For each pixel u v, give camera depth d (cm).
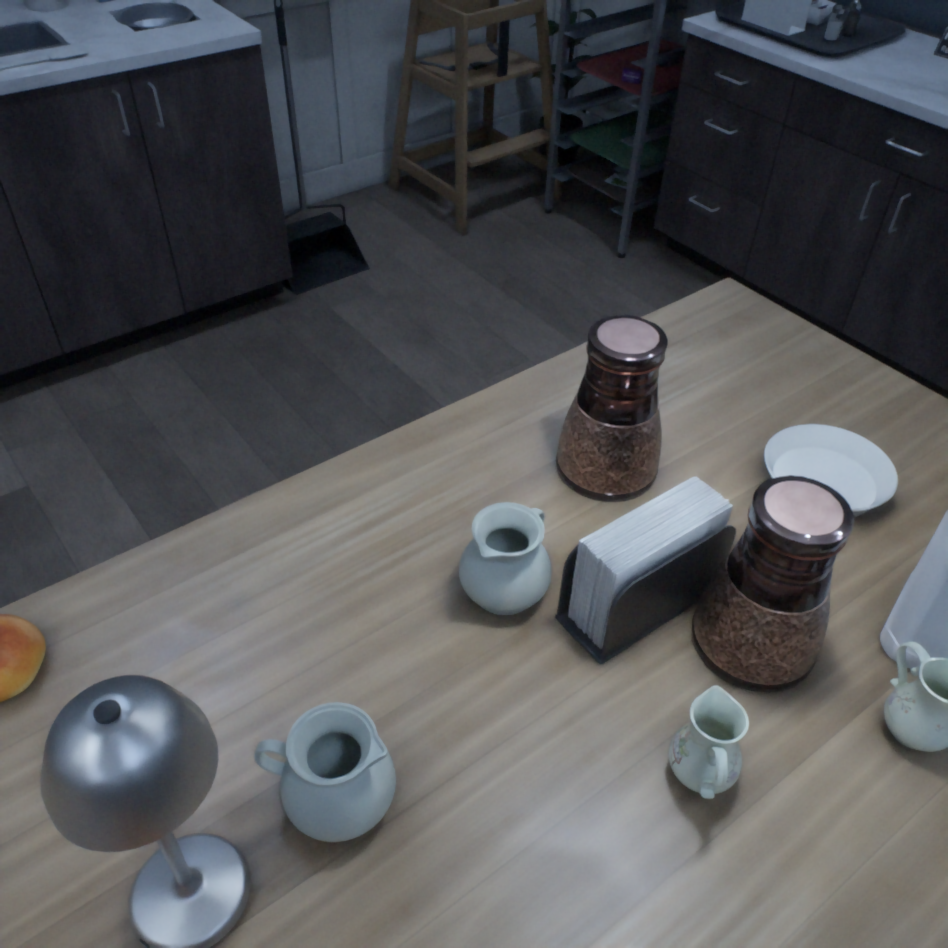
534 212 356.4
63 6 253.4
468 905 75.6
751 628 86.6
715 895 76.7
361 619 96.6
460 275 321.5
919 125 237.8
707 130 291.8
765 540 81.2
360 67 338.0
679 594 95.2
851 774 85.0
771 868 78.4
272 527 106.0
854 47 256.1
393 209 355.8
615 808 81.9
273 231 284.5
